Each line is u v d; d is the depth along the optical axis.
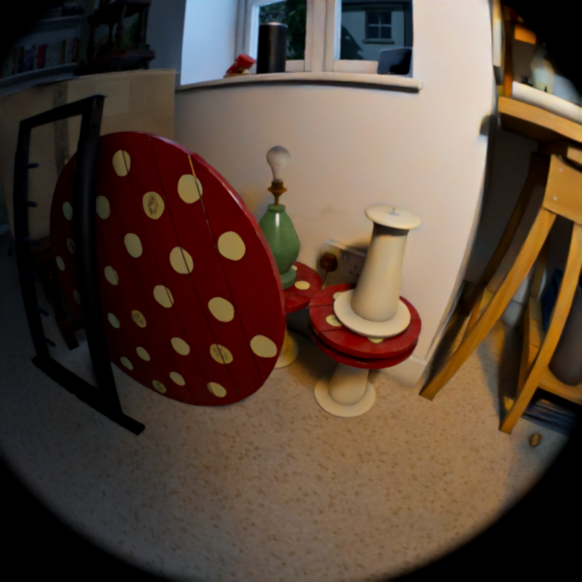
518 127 0.599
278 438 0.738
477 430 0.695
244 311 0.590
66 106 0.503
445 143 0.617
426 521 0.463
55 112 0.518
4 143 0.595
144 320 0.709
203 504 0.538
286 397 0.871
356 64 0.957
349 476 0.625
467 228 0.652
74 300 0.814
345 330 0.674
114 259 0.665
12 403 0.647
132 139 0.524
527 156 0.898
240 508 0.539
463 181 0.620
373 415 0.804
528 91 0.383
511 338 1.063
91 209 0.552
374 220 0.583
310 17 0.971
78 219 0.541
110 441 0.652
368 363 0.626
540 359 0.550
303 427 0.773
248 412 0.814
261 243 0.521
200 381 0.732
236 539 0.458
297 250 0.834
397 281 0.641
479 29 0.424
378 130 0.720
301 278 0.929
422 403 0.827
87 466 0.557
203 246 0.563
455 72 0.523
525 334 0.867
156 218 0.574
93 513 0.433
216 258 0.563
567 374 0.538
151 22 1.149
